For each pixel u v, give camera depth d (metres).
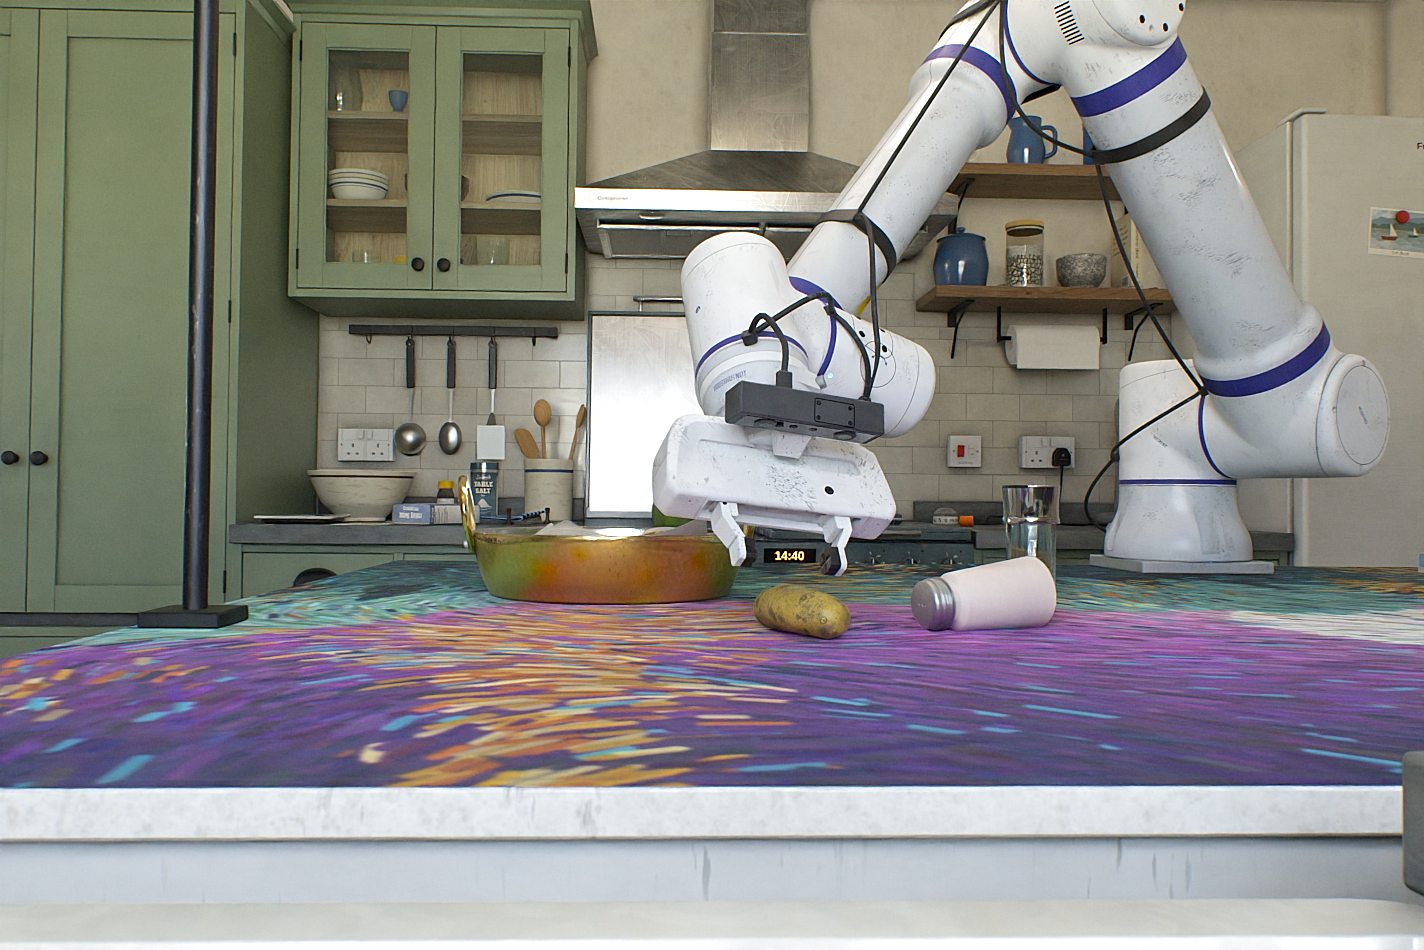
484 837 0.385
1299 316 1.366
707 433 0.870
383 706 0.527
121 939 0.277
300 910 0.297
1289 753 0.447
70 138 2.451
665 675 0.626
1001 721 0.506
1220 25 3.121
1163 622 0.920
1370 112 3.131
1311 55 3.129
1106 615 0.971
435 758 0.425
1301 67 3.127
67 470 2.435
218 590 2.434
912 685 0.600
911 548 2.425
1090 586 1.292
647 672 0.636
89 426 2.439
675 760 0.425
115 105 2.456
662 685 0.593
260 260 2.570
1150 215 1.323
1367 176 2.454
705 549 1.044
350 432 2.966
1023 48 1.280
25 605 2.419
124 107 2.457
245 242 2.478
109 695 0.549
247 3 2.476
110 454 2.440
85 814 0.379
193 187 0.845
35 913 0.293
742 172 2.683
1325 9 3.133
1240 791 0.396
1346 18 3.135
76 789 0.380
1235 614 0.990
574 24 2.740
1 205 2.442
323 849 0.392
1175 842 0.405
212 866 0.390
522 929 0.285
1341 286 2.446
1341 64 3.131
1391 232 2.452
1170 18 1.211
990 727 0.492
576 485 3.019
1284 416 1.391
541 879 0.395
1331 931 0.289
